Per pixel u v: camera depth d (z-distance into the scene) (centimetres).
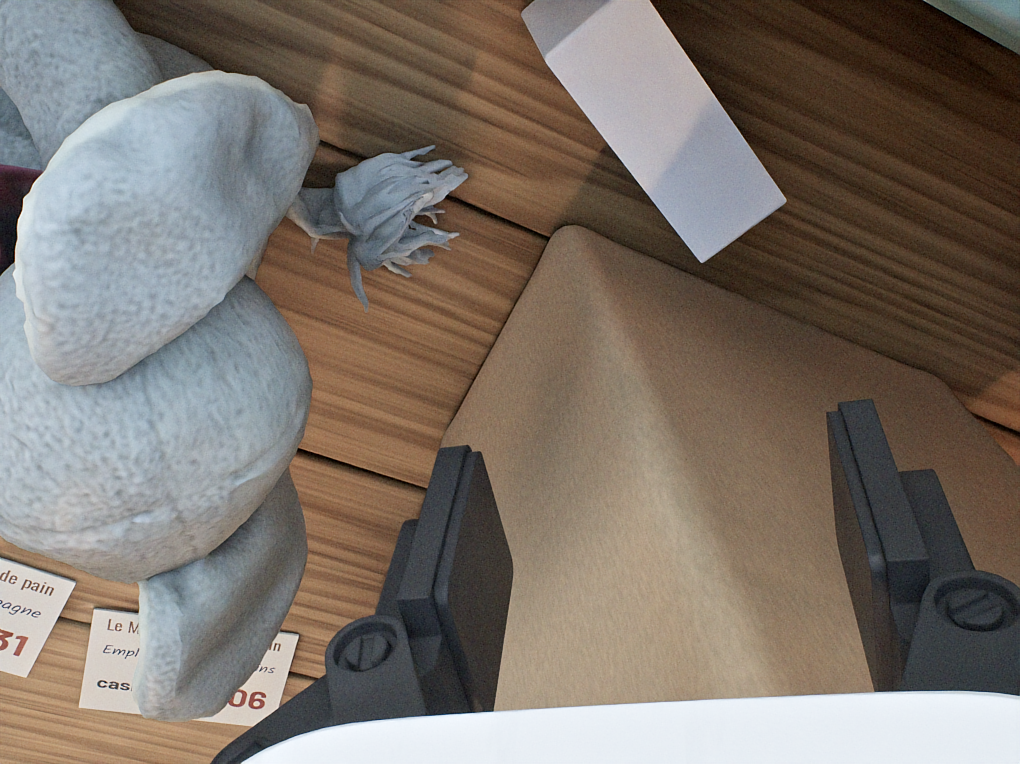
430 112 39.3
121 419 23.2
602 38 32.1
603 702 26.0
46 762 55.7
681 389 32.6
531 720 10.9
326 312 43.3
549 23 34.2
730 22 38.8
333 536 49.7
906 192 43.3
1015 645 12.1
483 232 42.1
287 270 42.1
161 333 21.9
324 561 50.5
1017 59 40.8
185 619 28.1
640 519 27.2
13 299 23.7
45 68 28.6
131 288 20.8
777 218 43.3
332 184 40.4
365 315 43.6
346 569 50.9
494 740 10.8
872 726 10.0
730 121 34.0
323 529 49.4
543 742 10.6
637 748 10.3
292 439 27.4
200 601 28.5
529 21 36.0
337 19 37.2
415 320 44.0
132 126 20.3
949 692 10.2
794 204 43.0
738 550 25.3
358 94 38.7
